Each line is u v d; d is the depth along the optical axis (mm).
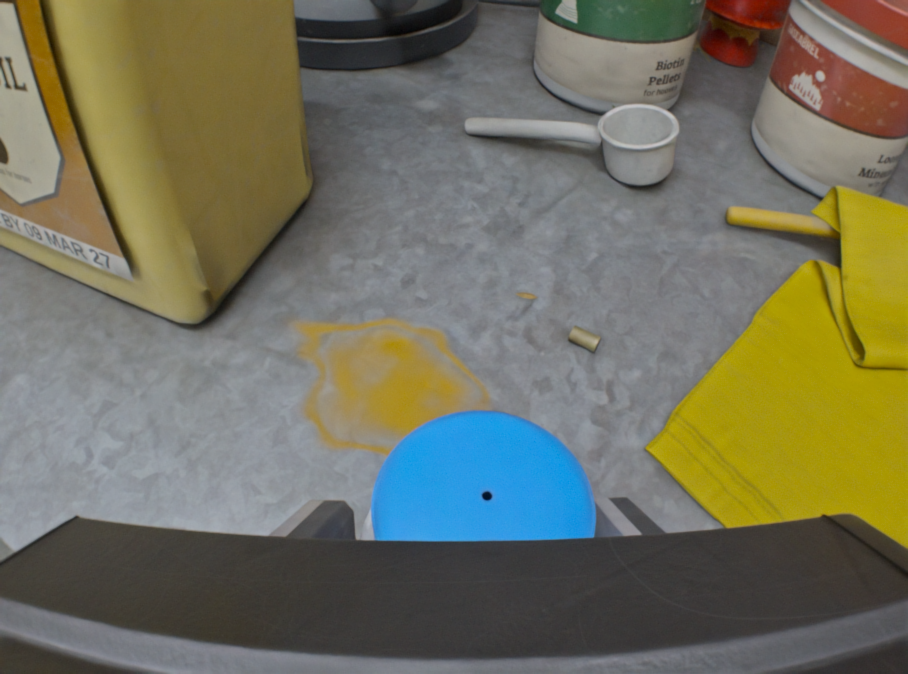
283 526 103
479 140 360
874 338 254
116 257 226
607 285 292
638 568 53
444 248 302
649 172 324
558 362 263
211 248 244
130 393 242
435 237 306
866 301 271
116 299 274
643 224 321
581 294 287
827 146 320
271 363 256
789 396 252
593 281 293
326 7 383
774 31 484
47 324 262
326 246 300
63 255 253
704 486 225
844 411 244
